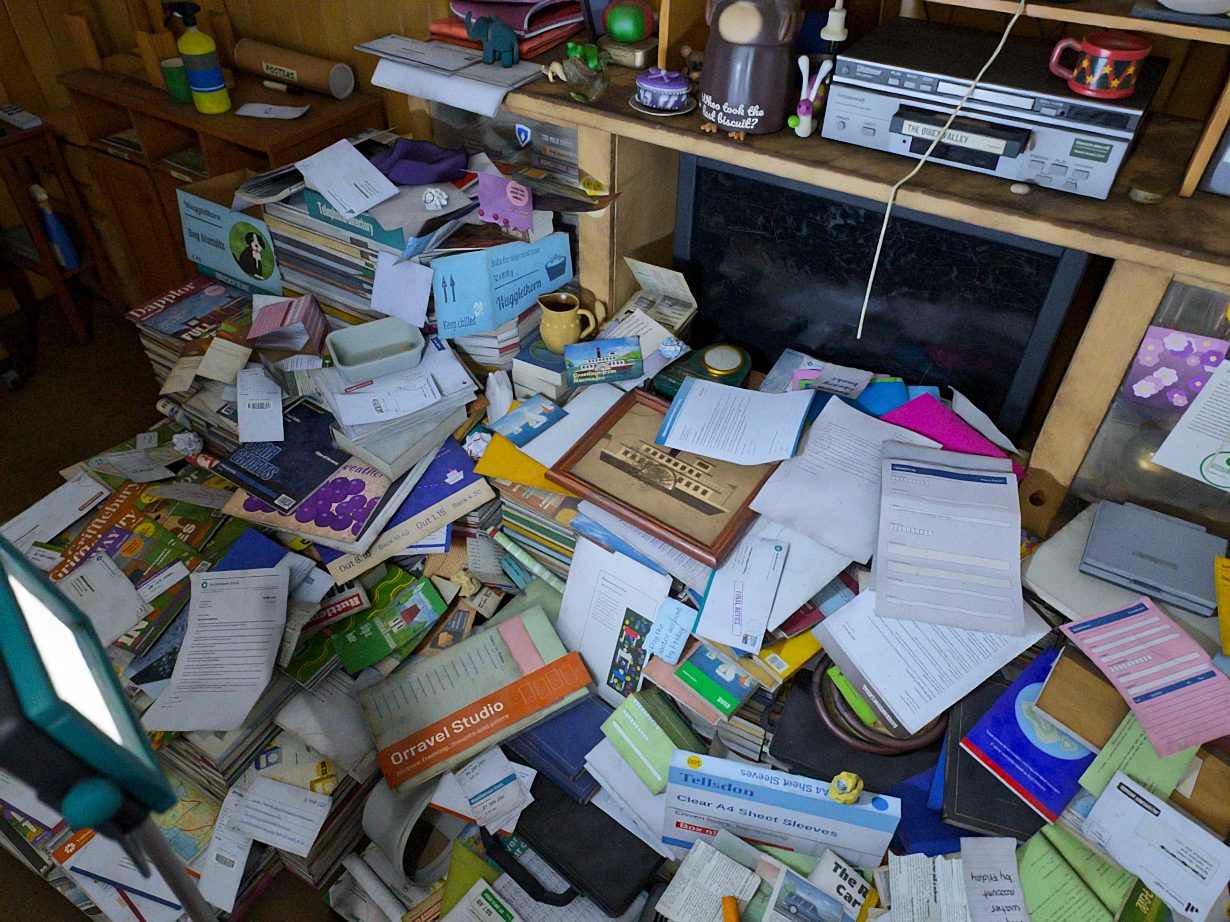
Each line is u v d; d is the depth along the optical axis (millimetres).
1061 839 1285
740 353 1796
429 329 1853
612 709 1631
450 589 1707
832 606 1500
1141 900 1247
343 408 1678
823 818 1301
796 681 1503
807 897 1297
